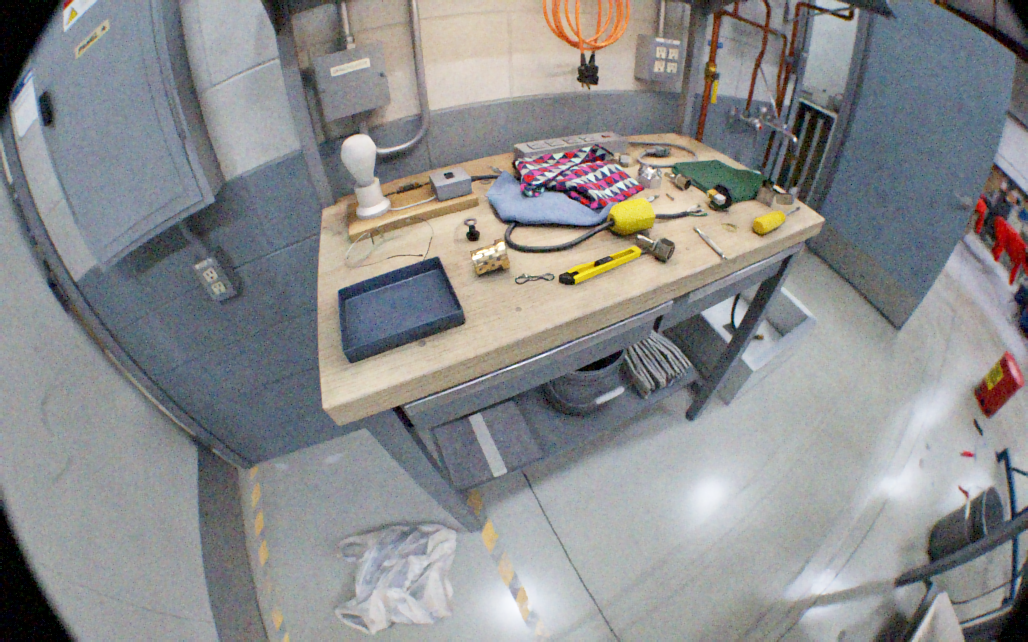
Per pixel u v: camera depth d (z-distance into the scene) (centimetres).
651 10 64.4
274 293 73.0
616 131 87.3
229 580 61.9
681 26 69.9
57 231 24.0
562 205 52.8
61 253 27.1
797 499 96.5
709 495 103.6
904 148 110.0
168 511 52.6
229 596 56.8
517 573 89.3
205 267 55.0
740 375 117.0
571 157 63.6
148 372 60.9
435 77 59.8
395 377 34.5
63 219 24.5
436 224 54.2
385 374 34.8
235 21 31.7
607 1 59.9
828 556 77.6
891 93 101.4
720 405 128.4
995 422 83.4
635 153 75.7
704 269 46.7
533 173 58.5
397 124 63.2
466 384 40.0
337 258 49.1
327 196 59.7
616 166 63.2
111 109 20.4
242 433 94.6
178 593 37.4
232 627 48.1
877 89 108.9
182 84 30.4
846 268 179.8
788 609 68.2
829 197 175.4
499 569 90.1
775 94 99.7
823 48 166.2
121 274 43.7
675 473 110.7
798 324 134.2
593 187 56.6
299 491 102.4
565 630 75.8
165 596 32.0
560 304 41.6
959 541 42.9
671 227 53.4
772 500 98.4
